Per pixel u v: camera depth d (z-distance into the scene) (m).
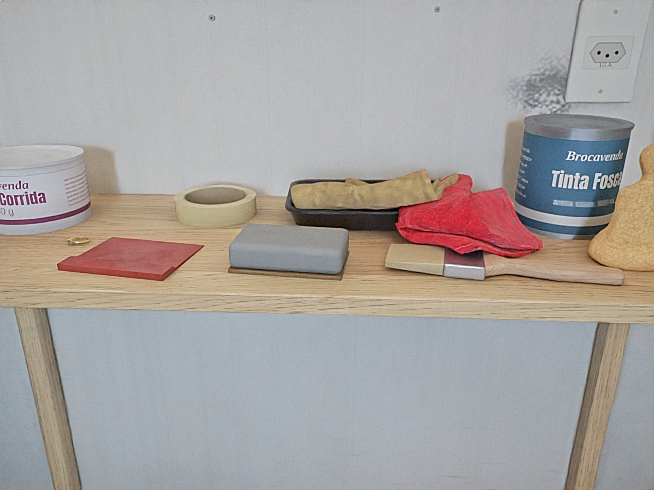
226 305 0.486
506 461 0.920
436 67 0.699
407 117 0.723
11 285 0.496
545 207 0.608
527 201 0.626
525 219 0.632
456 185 0.584
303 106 0.724
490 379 0.864
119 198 0.750
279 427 0.918
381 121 0.726
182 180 0.769
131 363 0.885
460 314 0.478
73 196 0.639
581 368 0.848
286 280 0.507
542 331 0.829
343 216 0.614
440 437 0.909
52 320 0.862
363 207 0.597
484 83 0.703
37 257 0.556
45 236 0.612
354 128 0.731
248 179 0.764
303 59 0.703
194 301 0.486
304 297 0.480
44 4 0.695
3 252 0.568
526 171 0.622
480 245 0.524
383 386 0.878
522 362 0.850
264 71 0.711
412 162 0.744
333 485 0.957
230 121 0.736
